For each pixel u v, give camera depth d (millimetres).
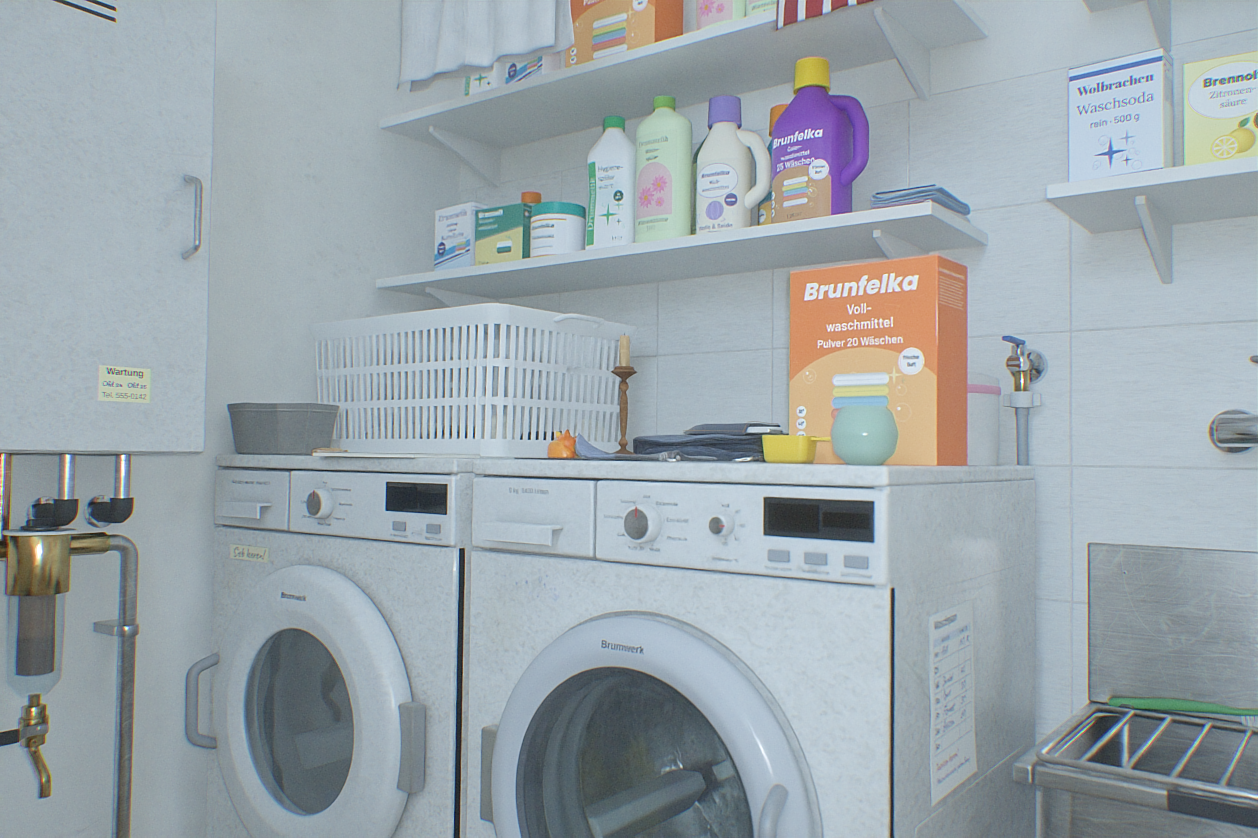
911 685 1089
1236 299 1389
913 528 1099
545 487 1315
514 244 1955
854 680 1057
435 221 2111
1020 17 1576
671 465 1203
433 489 1437
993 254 1587
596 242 1834
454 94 2295
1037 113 1555
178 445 1534
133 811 1691
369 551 1524
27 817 1560
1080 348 1506
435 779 1422
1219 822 1064
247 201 1874
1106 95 1325
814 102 1575
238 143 1860
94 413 1435
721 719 1096
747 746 1077
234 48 1856
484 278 1951
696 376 1908
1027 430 1513
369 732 1440
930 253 1647
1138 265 1463
